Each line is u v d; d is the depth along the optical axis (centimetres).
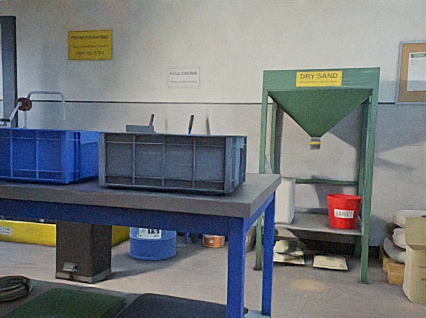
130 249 345.6
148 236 333.8
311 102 308.2
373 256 364.3
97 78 426.4
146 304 171.7
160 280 291.3
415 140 348.5
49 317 169.9
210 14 388.7
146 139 121.3
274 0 371.8
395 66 348.8
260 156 313.9
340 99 301.0
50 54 439.4
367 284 298.2
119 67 418.6
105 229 292.4
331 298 270.2
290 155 377.4
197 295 266.9
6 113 434.2
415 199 351.8
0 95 460.6
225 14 384.8
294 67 371.0
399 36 346.4
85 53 427.5
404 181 353.1
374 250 363.7
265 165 328.6
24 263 322.5
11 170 134.7
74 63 432.4
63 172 128.9
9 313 173.0
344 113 308.8
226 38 386.1
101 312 174.1
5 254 344.2
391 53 348.9
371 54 353.1
